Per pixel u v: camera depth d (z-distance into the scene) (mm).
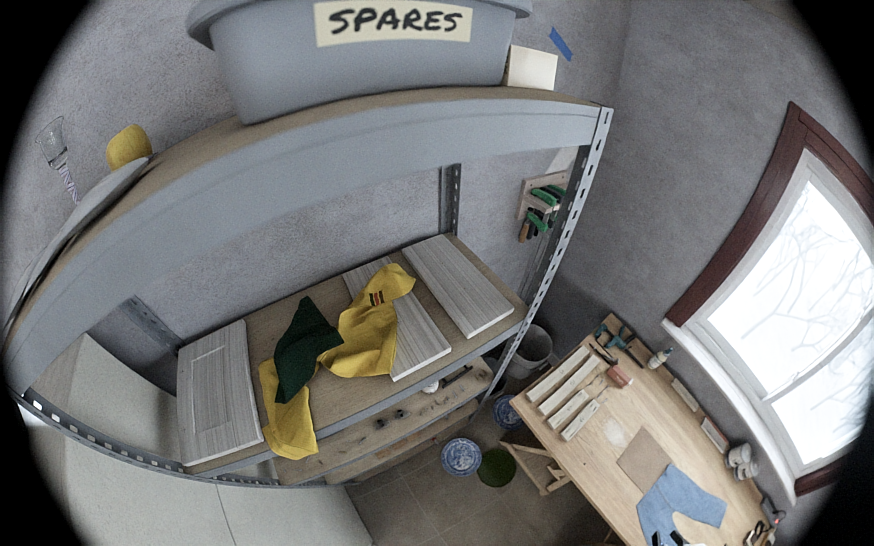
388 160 152
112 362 228
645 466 634
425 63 180
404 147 152
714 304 721
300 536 520
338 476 919
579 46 504
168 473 201
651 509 498
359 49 144
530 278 1074
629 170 846
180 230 98
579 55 529
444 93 172
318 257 571
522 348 1942
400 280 553
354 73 157
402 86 188
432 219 697
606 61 585
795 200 269
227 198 108
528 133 197
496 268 1073
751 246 487
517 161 718
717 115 414
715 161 500
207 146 127
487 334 515
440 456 1420
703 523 346
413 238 705
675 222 745
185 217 96
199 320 457
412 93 174
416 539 1023
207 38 90
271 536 403
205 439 298
